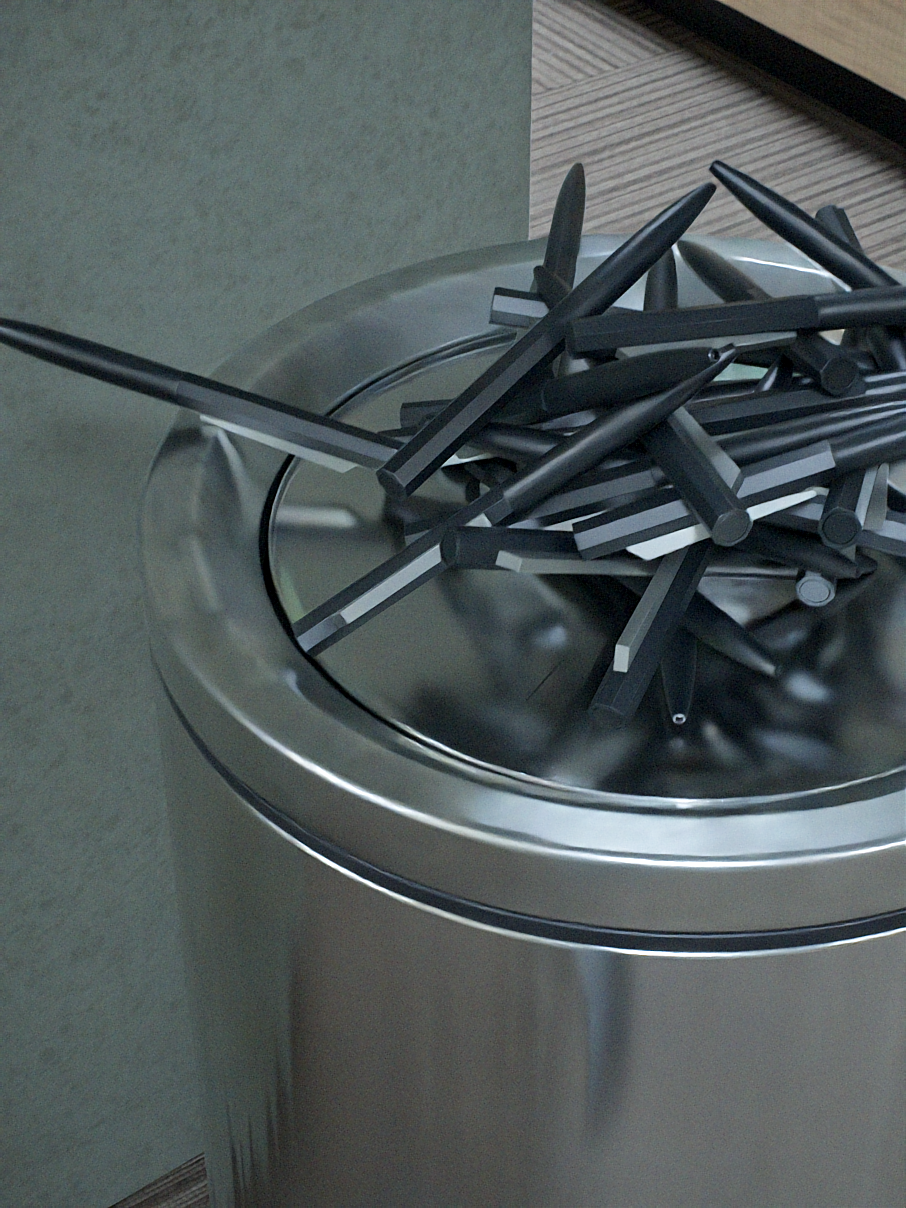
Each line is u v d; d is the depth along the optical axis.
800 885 0.562
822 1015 0.593
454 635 0.648
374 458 0.684
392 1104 0.643
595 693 0.629
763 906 0.565
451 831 0.567
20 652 0.983
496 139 1.009
